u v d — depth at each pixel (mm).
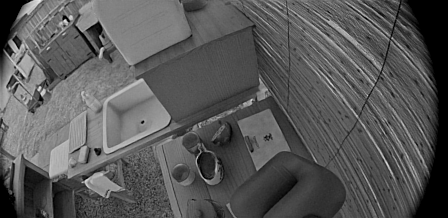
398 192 231
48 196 1195
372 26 196
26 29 2228
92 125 1081
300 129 694
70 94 2714
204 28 701
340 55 310
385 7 151
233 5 771
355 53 264
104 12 490
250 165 721
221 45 694
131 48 627
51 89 3161
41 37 2581
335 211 253
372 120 284
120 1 486
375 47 210
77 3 2549
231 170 729
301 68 496
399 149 220
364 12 196
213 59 731
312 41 382
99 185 957
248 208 343
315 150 626
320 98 464
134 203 1518
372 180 323
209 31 682
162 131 923
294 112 688
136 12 537
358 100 310
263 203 342
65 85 2969
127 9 517
